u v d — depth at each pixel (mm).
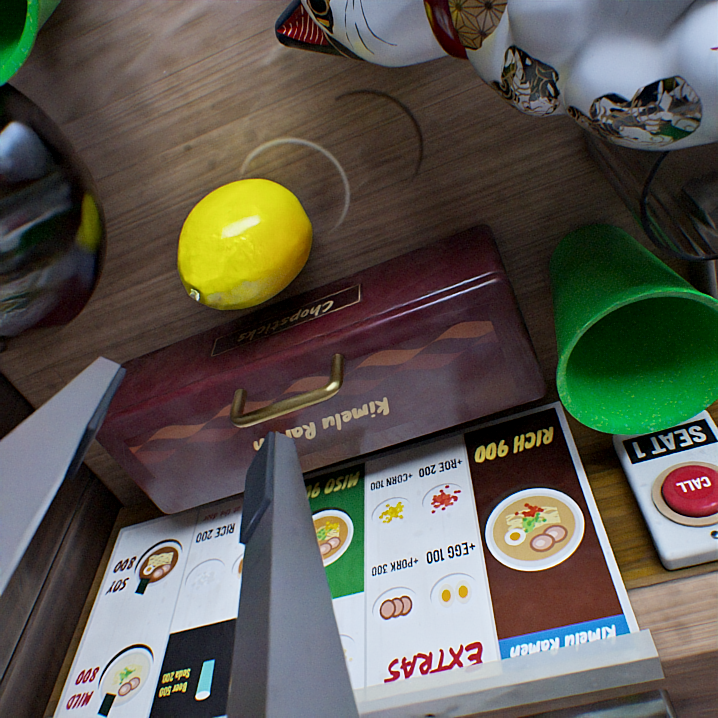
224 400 385
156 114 354
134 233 395
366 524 415
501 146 363
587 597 325
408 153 365
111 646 422
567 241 383
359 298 380
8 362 453
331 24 267
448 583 361
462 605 348
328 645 129
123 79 344
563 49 208
